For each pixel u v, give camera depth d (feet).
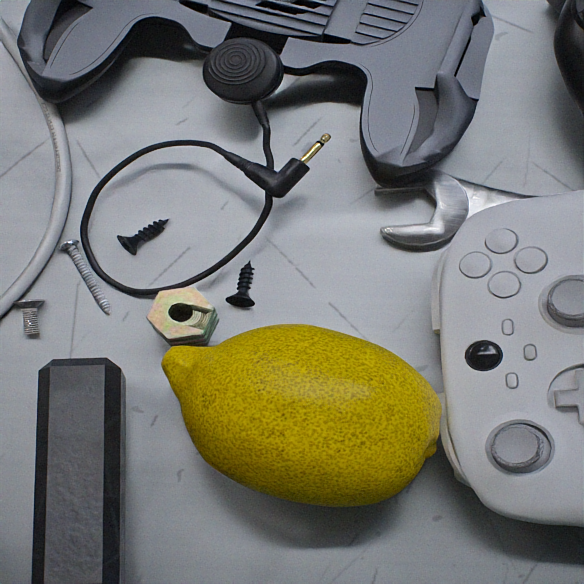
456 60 1.817
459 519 1.800
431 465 1.818
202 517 1.803
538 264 1.722
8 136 1.942
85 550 1.671
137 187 1.921
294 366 1.625
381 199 1.913
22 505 1.809
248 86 1.839
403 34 1.875
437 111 1.834
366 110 1.845
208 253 1.895
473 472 1.689
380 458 1.618
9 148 1.937
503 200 1.889
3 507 1.809
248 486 1.678
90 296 1.881
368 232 1.901
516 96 1.951
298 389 1.610
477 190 1.893
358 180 1.921
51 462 1.716
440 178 1.896
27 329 1.850
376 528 1.798
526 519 1.682
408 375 1.671
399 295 1.878
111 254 1.896
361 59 1.866
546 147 1.931
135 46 1.975
